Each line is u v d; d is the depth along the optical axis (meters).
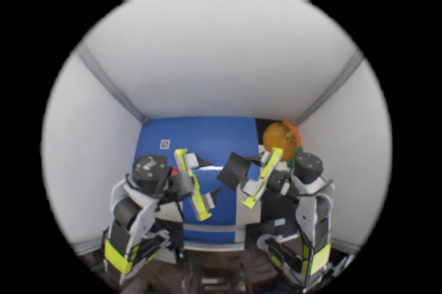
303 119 0.623
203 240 0.500
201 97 0.558
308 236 0.116
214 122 0.726
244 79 0.427
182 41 0.243
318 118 0.482
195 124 0.722
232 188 0.313
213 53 0.305
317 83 0.333
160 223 0.483
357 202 0.157
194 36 0.229
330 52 0.141
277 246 0.282
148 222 0.137
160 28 0.170
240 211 0.558
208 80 0.443
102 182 0.347
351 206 0.187
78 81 0.125
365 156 0.158
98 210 0.271
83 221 0.149
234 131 0.706
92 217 0.215
